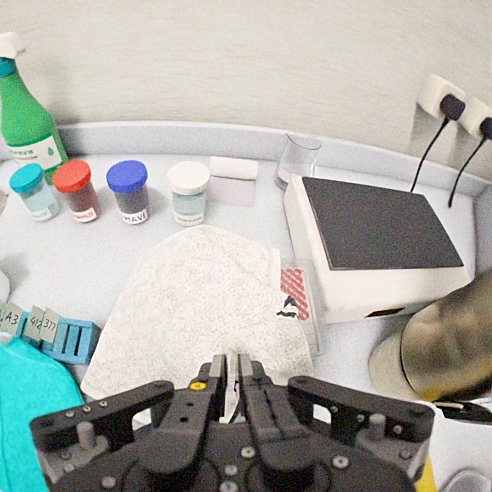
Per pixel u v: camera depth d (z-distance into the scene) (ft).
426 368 0.457
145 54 0.958
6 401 0.507
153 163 1.291
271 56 0.998
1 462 0.371
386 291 0.731
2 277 0.721
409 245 0.847
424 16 0.723
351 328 0.843
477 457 0.486
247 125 1.316
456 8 0.637
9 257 0.837
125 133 1.213
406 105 1.148
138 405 0.238
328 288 0.719
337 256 0.773
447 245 0.882
